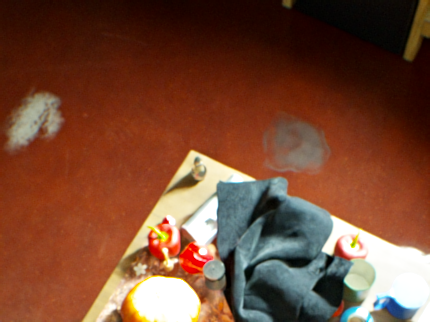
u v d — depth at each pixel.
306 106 2.873
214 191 1.946
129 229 2.722
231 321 1.841
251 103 2.878
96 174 2.791
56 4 3.043
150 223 1.921
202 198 1.941
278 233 1.862
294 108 2.870
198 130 2.843
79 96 2.897
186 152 2.815
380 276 1.875
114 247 2.702
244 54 2.949
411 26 2.800
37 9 3.037
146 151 2.818
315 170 2.789
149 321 1.714
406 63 2.936
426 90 2.897
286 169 2.790
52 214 2.743
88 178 2.786
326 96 2.887
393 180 2.776
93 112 2.873
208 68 2.929
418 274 1.876
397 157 2.805
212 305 1.853
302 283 1.798
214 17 3.008
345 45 2.962
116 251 2.697
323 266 1.847
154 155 2.812
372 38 2.890
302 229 1.833
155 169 2.794
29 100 2.895
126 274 1.879
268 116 2.860
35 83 2.919
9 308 2.636
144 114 2.867
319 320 1.787
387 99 2.883
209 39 2.973
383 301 1.827
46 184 2.781
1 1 3.056
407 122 2.852
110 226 2.726
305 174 2.784
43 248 2.703
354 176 2.781
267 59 2.941
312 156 2.806
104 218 2.736
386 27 2.788
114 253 2.695
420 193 2.760
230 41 2.969
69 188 2.774
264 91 2.895
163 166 2.798
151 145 2.825
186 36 2.979
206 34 2.981
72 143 2.832
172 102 2.882
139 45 2.968
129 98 2.890
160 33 2.985
